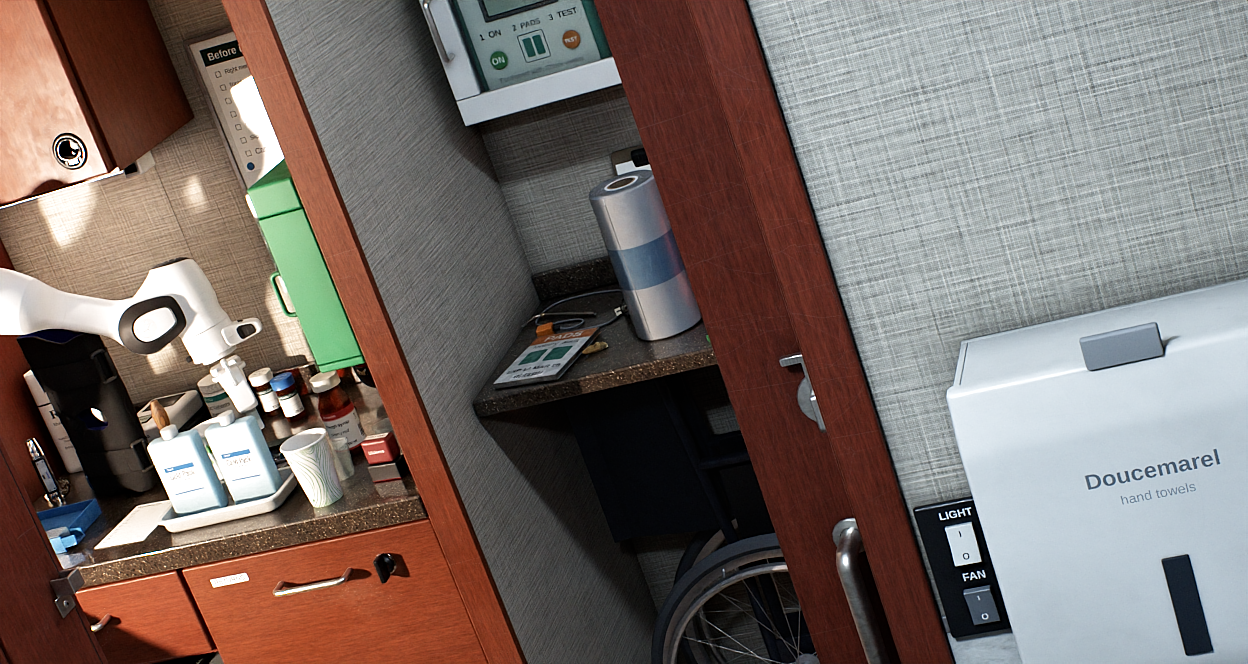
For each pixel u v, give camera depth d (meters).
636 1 1.742
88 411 3.608
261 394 3.713
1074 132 1.567
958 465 1.705
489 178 3.501
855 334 1.677
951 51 1.562
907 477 1.720
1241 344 1.486
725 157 1.782
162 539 3.318
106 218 3.744
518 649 3.199
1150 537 1.556
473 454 3.195
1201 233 1.577
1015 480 1.561
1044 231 1.605
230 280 3.739
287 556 3.245
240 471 3.290
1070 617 1.599
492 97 3.272
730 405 3.617
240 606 3.307
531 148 3.499
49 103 3.302
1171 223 1.579
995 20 1.545
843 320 1.663
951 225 1.620
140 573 3.303
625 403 3.451
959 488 1.714
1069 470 1.548
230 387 3.340
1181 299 1.585
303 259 3.017
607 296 3.496
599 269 3.544
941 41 1.561
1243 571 1.550
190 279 3.362
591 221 3.530
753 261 1.817
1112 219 1.588
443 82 3.399
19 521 2.084
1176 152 1.555
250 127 3.587
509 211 3.556
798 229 1.638
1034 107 1.566
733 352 1.858
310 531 3.193
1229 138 1.541
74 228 3.769
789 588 3.744
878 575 1.752
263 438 3.282
